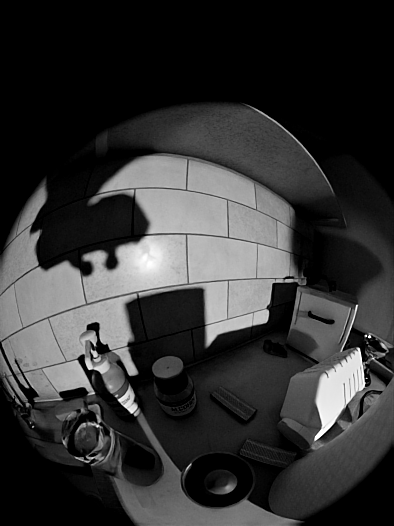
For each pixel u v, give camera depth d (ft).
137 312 0.740
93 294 0.556
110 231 0.486
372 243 0.755
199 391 0.852
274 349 1.196
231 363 1.117
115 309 0.659
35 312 0.312
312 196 0.752
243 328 1.296
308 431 0.338
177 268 0.781
